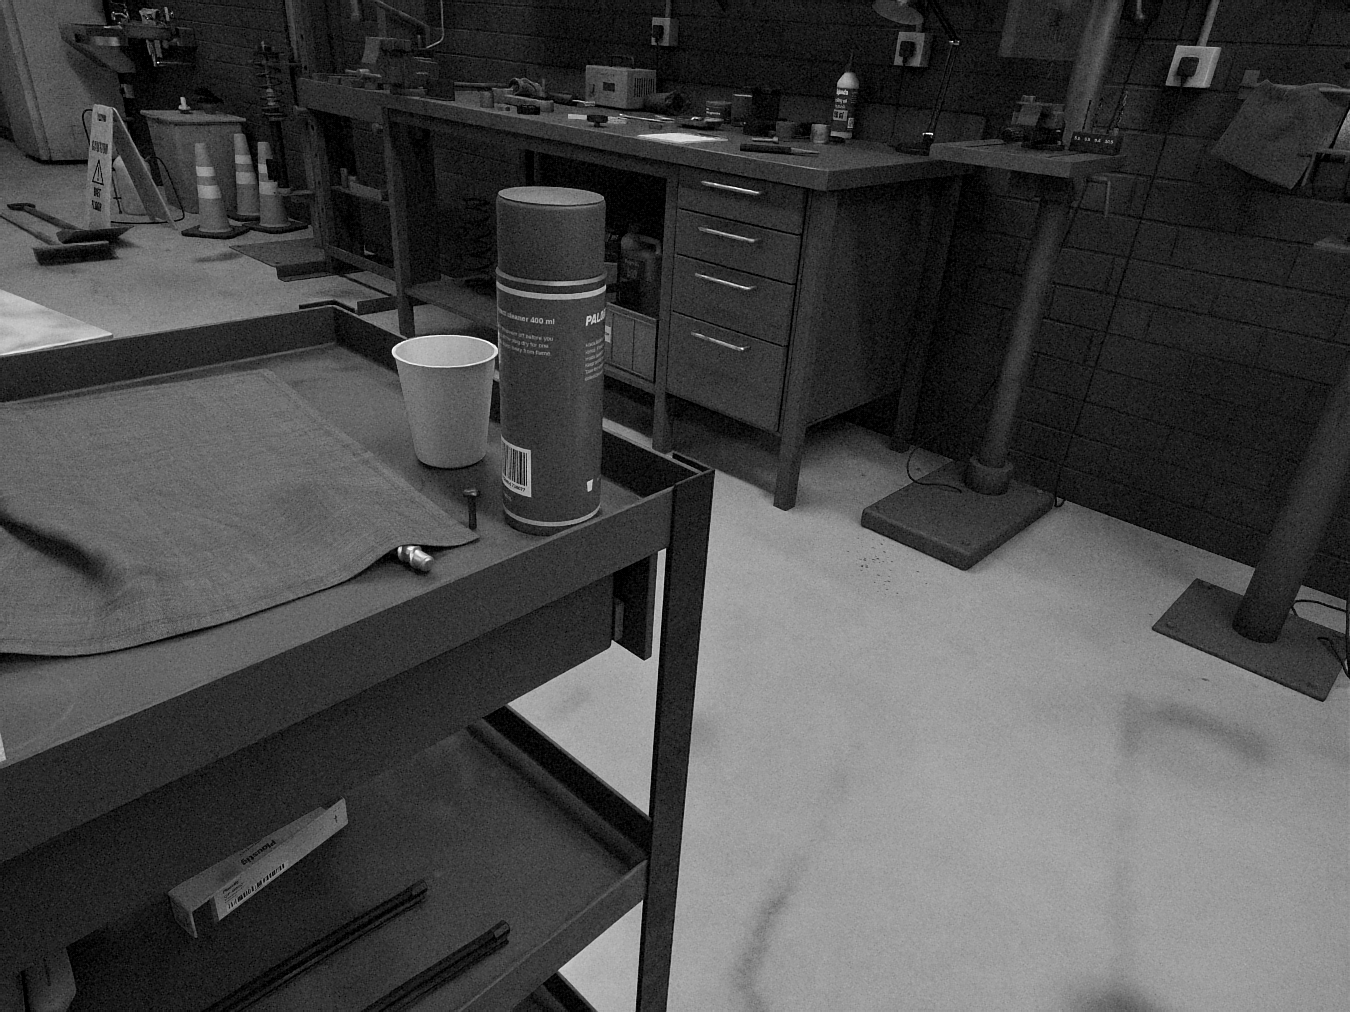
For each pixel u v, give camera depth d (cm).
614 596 64.5
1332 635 212.0
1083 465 263.5
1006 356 243.4
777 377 238.4
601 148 254.7
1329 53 200.7
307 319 89.1
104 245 443.6
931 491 257.1
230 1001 65.1
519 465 58.4
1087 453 261.7
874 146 262.5
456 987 68.1
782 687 184.0
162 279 418.3
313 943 69.3
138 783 39.0
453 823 81.7
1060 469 254.3
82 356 76.3
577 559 54.5
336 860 77.5
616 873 78.0
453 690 54.0
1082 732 177.7
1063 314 254.9
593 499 61.0
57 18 628.9
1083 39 209.5
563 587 54.5
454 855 78.6
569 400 56.2
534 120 270.2
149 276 421.2
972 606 215.3
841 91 269.5
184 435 69.4
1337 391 184.3
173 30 553.8
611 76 316.8
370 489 62.8
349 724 49.1
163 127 530.5
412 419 66.7
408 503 62.4
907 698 183.4
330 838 79.5
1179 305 234.5
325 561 55.3
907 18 231.6
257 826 47.1
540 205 50.8
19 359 73.2
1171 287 234.5
